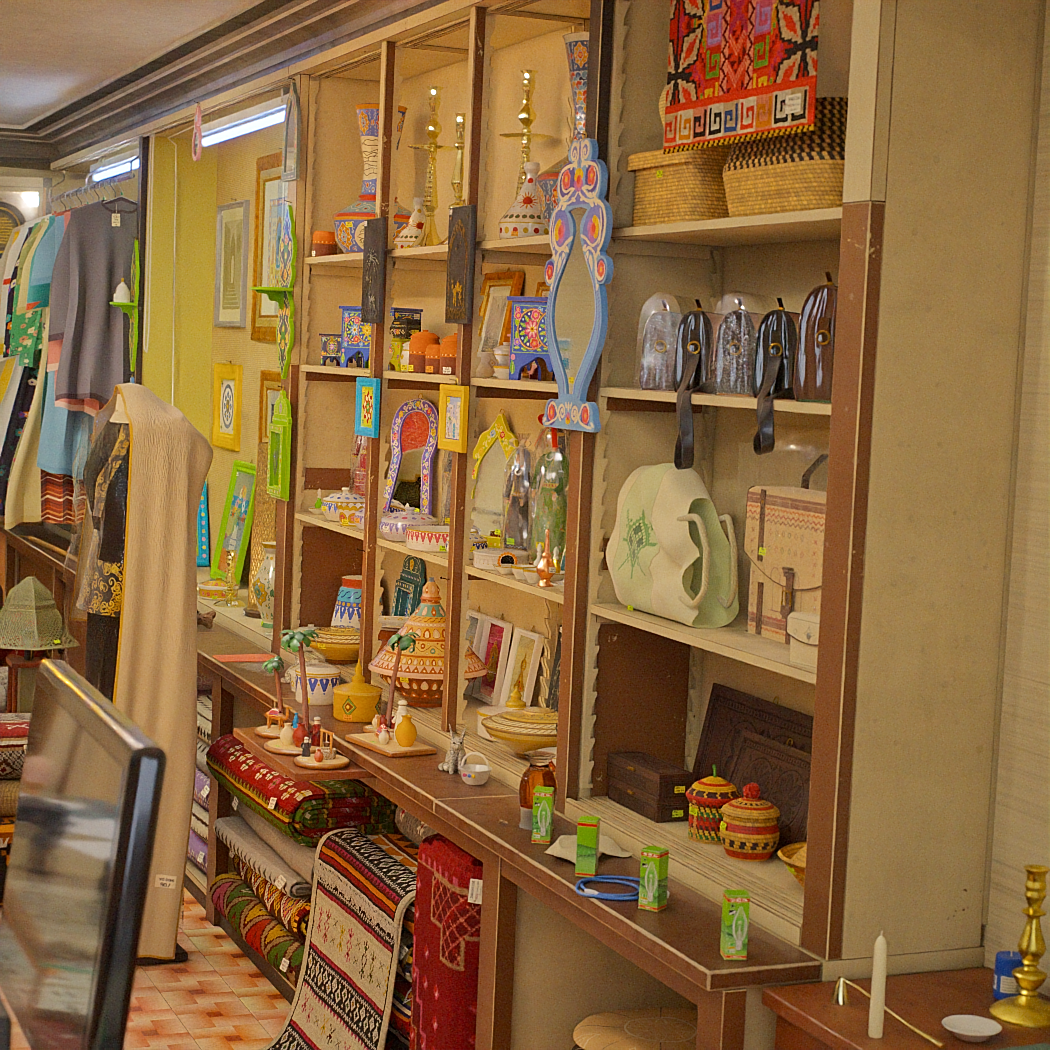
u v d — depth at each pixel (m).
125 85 8.264
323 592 6.339
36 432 9.078
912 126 3.244
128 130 8.413
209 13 6.454
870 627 3.302
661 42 4.219
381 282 5.424
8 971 2.348
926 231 3.273
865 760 3.322
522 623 5.310
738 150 3.730
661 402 4.284
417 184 6.084
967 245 3.306
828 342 3.448
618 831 4.055
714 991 3.287
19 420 9.493
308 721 5.079
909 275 3.268
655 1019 4.132
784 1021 3.233
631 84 4.201
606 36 4.173
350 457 6.335
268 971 5.791
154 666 5.744
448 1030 4.314
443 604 5.852
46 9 6.511
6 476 9.488
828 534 3.333
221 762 5.977
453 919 4.294
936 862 3.398
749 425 4.203
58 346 8.535
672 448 4.318
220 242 8.258
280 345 6.290
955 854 3.411
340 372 5.866
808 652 3.486
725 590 3.998
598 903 3.632
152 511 5.712
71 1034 2.011
